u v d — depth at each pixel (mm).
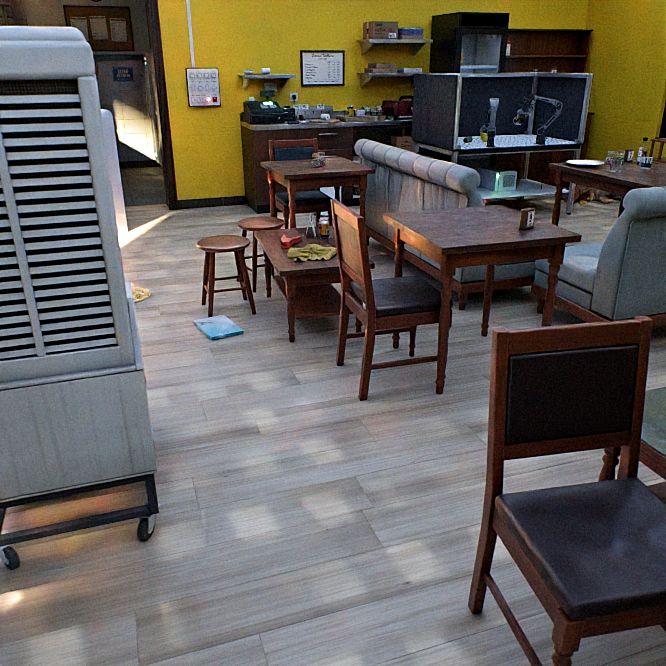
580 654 1713
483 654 1715
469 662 1692
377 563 2028
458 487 2388
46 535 2001
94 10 8813
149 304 4218
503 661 1695
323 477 2450
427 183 4227
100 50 9008
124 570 2007
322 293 3953
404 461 2545
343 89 7058
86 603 1885
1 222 1644
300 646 1742
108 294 1816
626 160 4916
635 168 4642
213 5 6331
